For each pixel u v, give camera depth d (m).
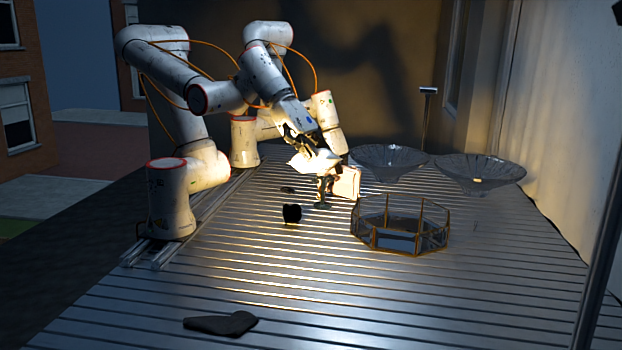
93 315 0.961
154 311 0.980
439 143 3.649
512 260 1.250
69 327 0.921
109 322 0.940
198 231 1.369
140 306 0.997
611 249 0.585
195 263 1.186
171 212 1.238
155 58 1.130
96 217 3.601
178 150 5.058
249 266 1.178
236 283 1.097
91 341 0.882
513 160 1.986
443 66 3.731
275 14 4.424
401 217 1.506
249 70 1.054
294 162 1.085
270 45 1.823
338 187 1.695
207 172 1.311
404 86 4.421
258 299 1.033
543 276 1.164
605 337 0.932
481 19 2.443
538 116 1.705
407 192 1.768
